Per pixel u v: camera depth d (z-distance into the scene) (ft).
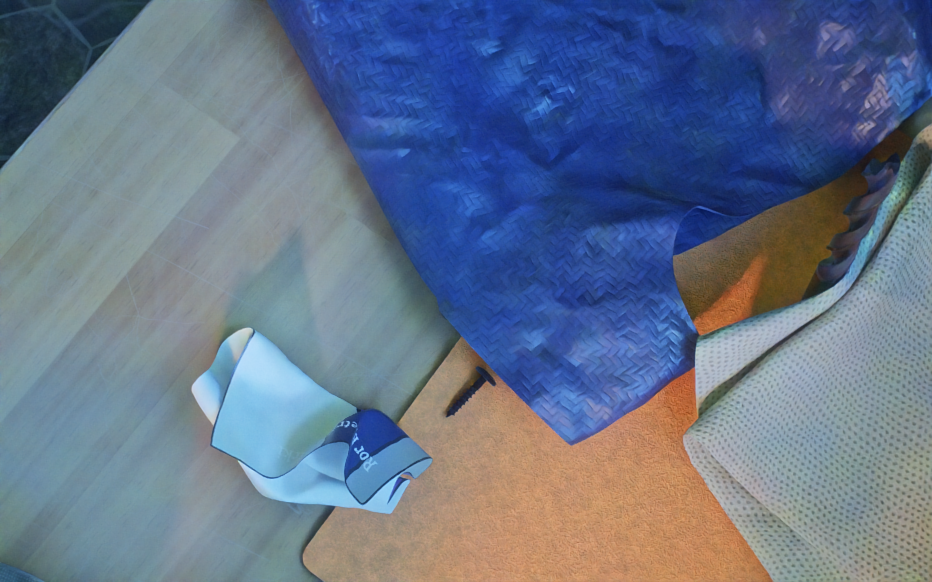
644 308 1.927
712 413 1.891
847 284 1.886
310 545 1.955
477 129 2.044
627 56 2.116
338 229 2.093
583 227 1.971
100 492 1.995
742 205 2.040
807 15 2.049
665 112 2.102
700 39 2.141
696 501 1.958
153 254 2.089
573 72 2.099
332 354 2.041
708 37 2.142
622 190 2.025
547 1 2.131
